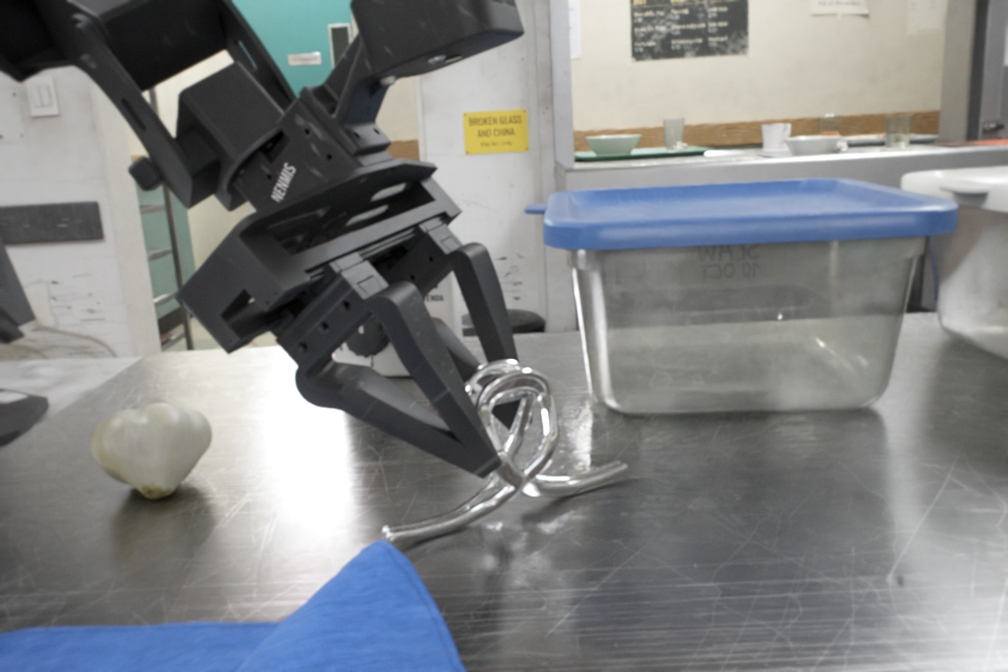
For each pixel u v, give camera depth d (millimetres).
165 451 355
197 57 333
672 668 235
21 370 859
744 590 271
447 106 2561
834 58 4282
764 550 294
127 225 2709
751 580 276
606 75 4309
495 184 2617
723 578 278
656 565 289
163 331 4688
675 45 4271
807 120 4328
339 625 236
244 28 328
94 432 358
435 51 270
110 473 363
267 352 600
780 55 4280
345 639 231
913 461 360
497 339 343
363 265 291
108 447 351
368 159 307
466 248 346
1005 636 240
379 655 228
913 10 4224
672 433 406
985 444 373
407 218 342
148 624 270
